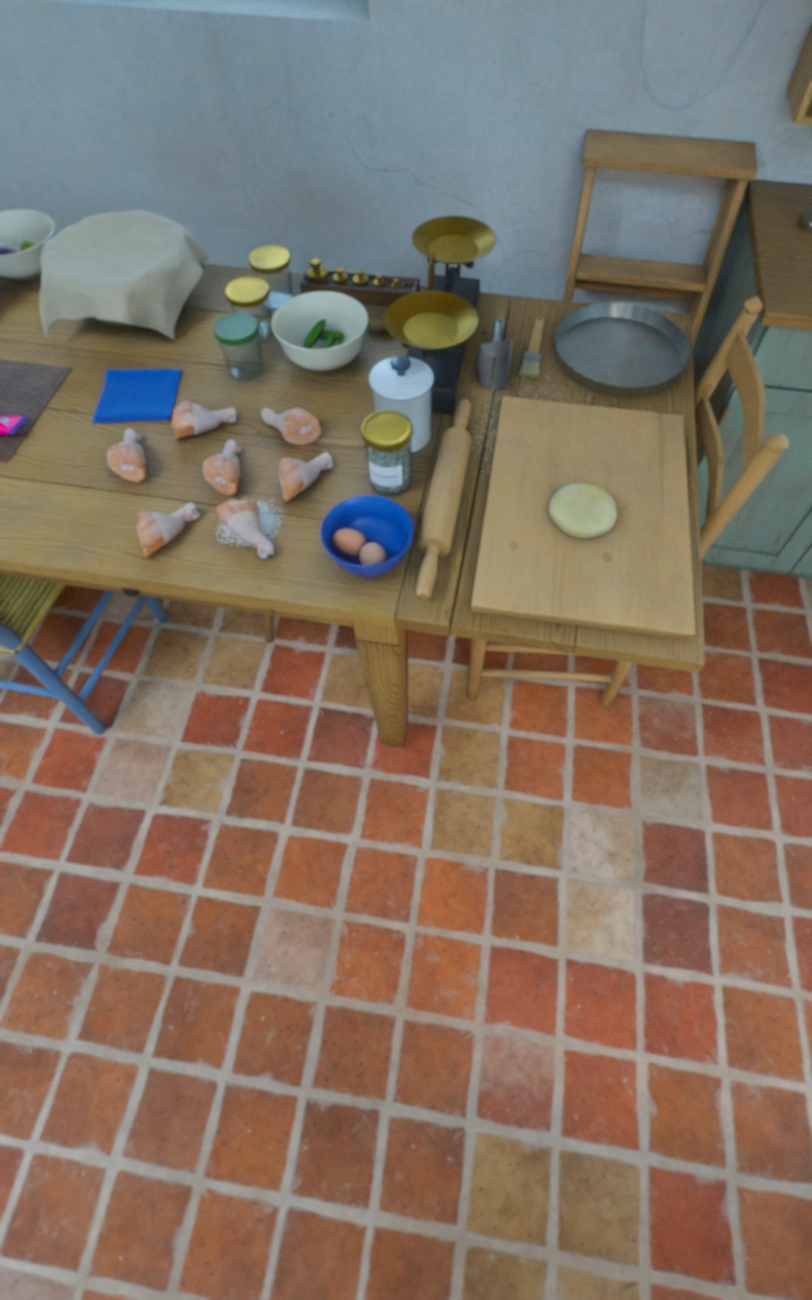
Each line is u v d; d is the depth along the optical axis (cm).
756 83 143.9
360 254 191.1
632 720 180.8
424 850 163.3
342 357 131.4
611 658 106.3
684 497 117.7
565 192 168.4
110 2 152.7
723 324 164.5
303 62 154.6
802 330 135.0
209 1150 133.4
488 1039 143.0
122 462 119.3
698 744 177.4
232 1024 144.4
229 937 153.2
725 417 155.4
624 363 139.0
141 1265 124.6
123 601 200.4
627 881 159.7
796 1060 141.1
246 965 150.3
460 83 152.9
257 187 180.0
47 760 174.9
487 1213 128.4
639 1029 144.1
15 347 141.7
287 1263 124.7
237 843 164.0
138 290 131.2
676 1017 145.1
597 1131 134.9
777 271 138.7
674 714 181.6
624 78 147.0
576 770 173.6
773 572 205.0
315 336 137.8
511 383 135.9
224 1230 127.1
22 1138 134.3
